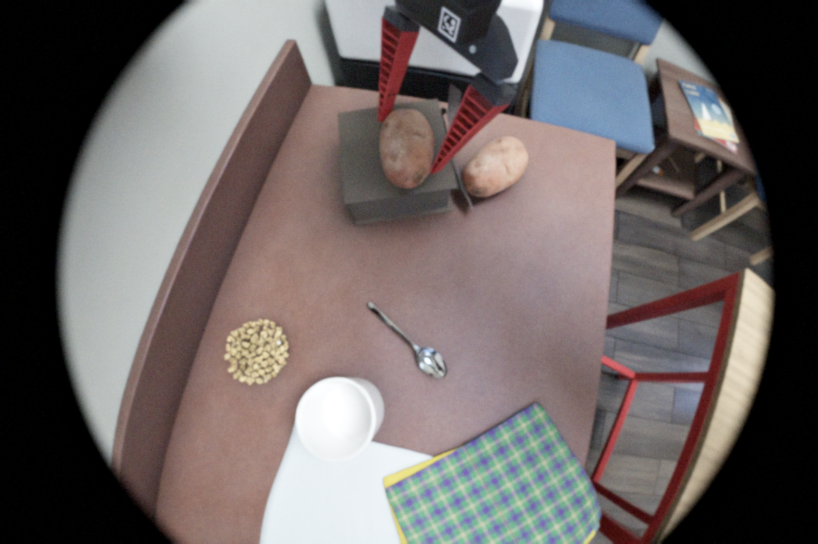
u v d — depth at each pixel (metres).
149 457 0.340
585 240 0.437
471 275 0.428
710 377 0.385
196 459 0.371
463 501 0.346
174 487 0.360
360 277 0.432
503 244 0.439
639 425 1.166
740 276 0.403
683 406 1.175
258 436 0.379
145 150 0.284
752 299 0.381
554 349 0.398
